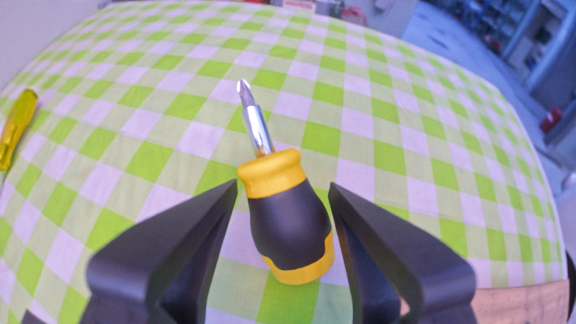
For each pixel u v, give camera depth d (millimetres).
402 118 237
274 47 291
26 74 235
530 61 3913
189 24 322
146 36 294
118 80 227
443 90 295
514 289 115
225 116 207
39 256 106
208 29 312
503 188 198
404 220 70
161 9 368
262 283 131
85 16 366
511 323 96
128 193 152
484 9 3176
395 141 214
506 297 111
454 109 270
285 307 124
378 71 289
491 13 3201
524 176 217
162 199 154
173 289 70
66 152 163
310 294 130
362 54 313
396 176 189
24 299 81
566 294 95
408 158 203
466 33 3530
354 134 212
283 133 202
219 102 217
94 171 158
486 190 193
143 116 198
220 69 249
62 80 224
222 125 200
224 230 96
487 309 108
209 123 200
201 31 307
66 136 173
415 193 181
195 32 304
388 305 69
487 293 116
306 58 282
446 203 178
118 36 296
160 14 351
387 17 1279
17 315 68
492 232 163
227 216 100
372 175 187
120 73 235
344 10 1294
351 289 80
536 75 2213
